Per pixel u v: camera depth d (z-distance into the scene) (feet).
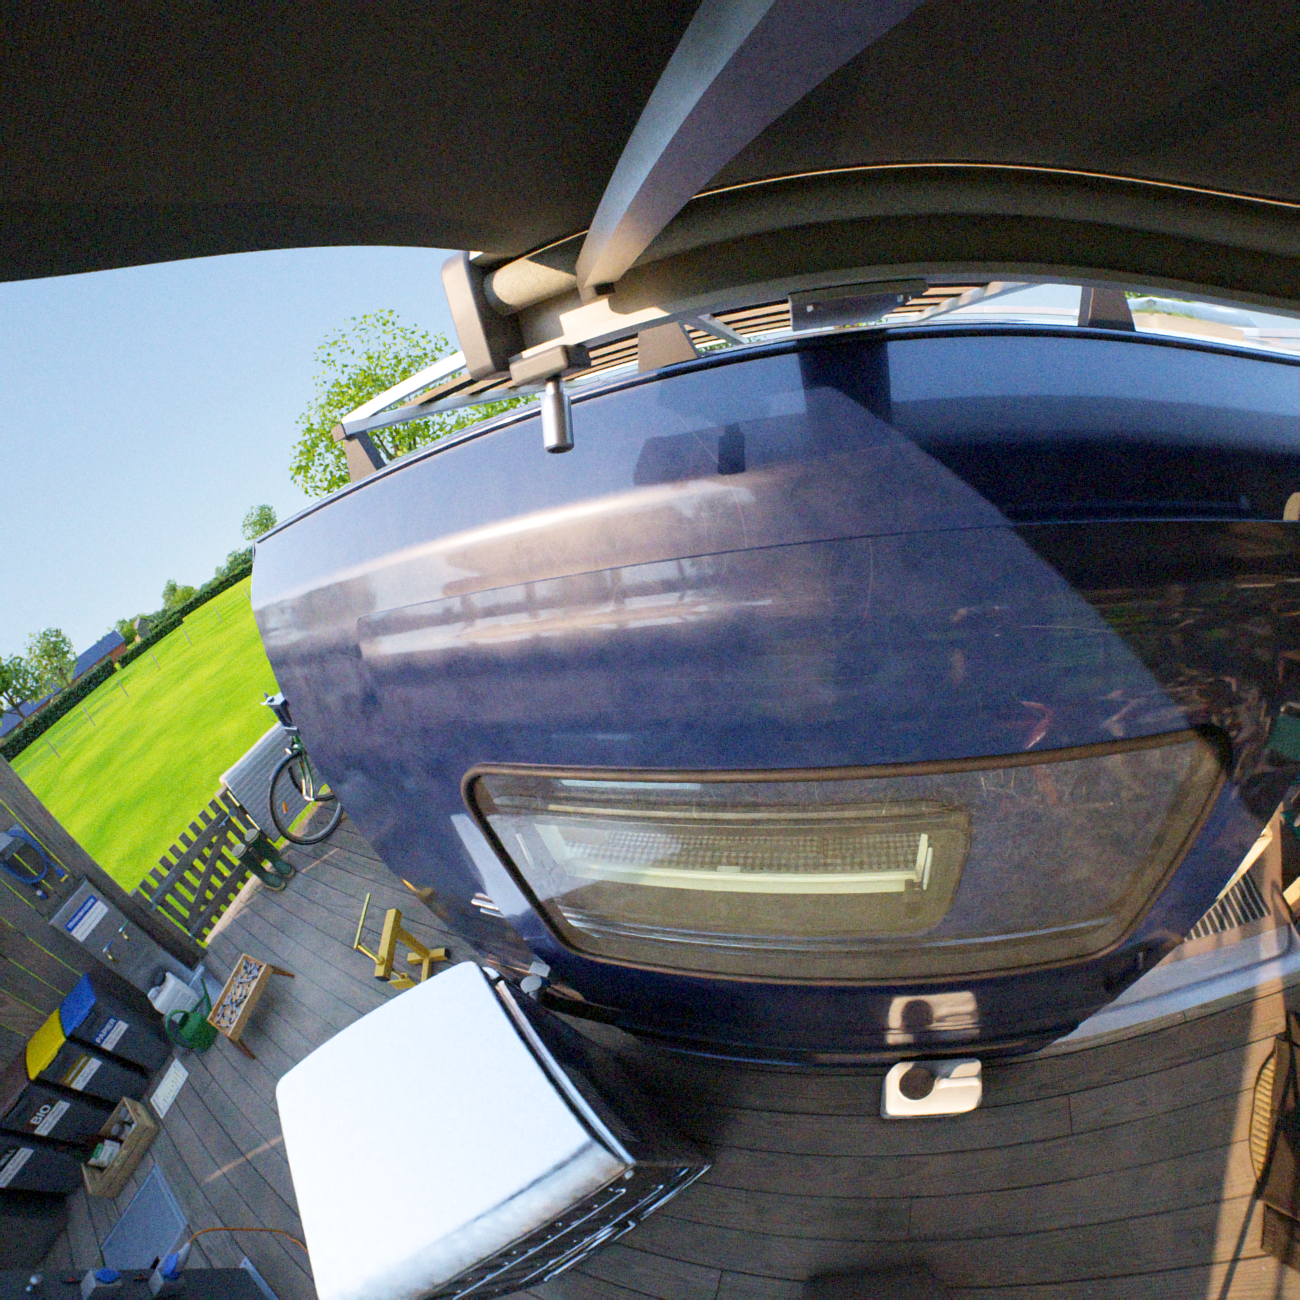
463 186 0.528
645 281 1.162
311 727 3.167
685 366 1.762
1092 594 1.192
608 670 1.762
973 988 2.223
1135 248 0.693
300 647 2.830
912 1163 2.772
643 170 0.414
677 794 2.397
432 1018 2.639
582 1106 2.242
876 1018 2.707
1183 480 1.191
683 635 1.621
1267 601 0.937
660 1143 2.604
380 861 8.291
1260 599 0.948
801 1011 2.785
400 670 2.079
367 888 7.665
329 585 2.530
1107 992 1.983
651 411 1.840
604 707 1.829
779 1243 2.352
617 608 1.660
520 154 0.487
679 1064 4.453
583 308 1.237
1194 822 1.349
